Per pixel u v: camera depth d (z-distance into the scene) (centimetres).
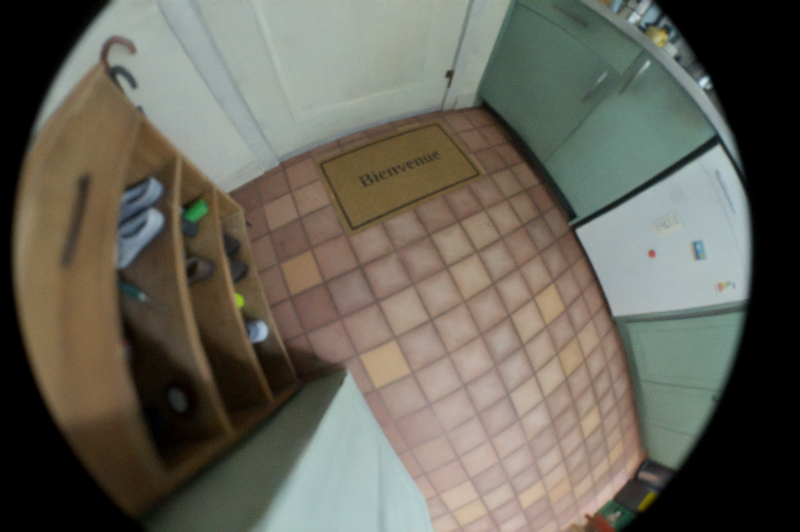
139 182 41.2
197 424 26.0
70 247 10.2
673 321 42.8
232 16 33.7
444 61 81.9
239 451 25.2
